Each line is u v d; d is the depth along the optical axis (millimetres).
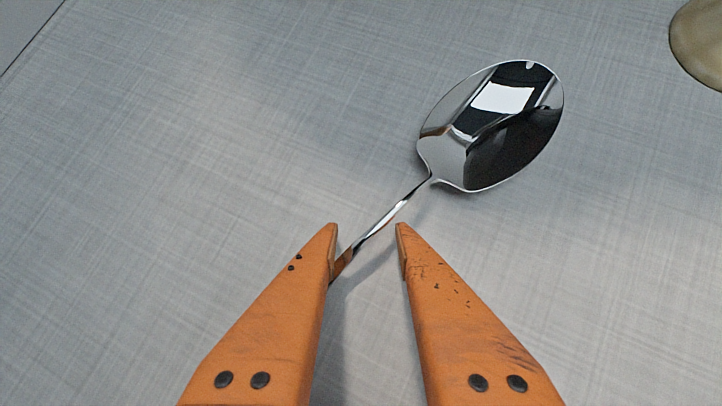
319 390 158
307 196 188
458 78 199
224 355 81
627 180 170
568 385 147
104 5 253
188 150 206
